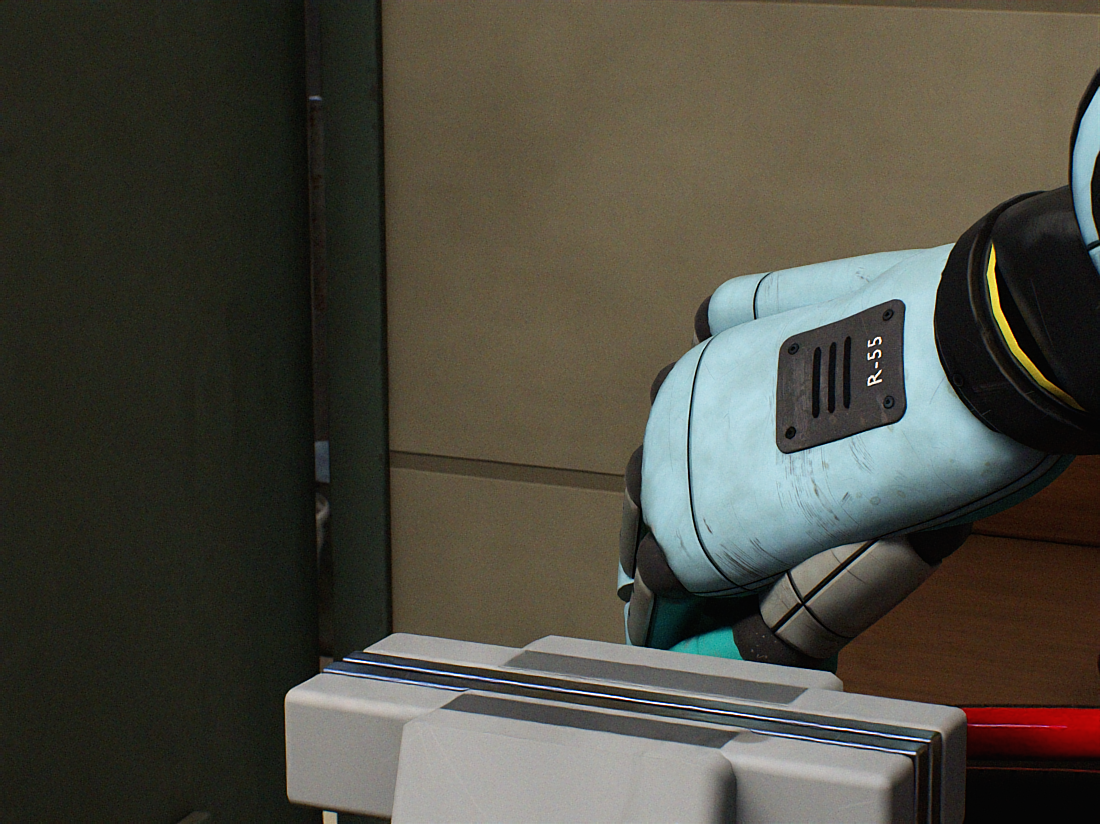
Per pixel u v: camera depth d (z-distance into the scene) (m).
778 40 1.310
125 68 1.237
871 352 0.763
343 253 1.415
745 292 0.819
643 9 1.334
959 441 0.745
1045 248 0.697
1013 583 1.220
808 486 0.768
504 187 1.380
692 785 0.628
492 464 1.411
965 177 1.286
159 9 1.262
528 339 1.390
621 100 1.347
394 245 1.410
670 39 1.331
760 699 0.670
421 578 1.440
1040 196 0.723
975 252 0.729
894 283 0.773
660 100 1.339
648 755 0.633
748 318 0.816
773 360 0.789
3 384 1.161
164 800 1.316
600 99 1.351
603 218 1.362
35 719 1.203
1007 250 0.707
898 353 0.757
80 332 1.216
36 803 1.208
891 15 1.286
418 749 0.654
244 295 1.358
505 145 1.376
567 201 1.368
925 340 0.755
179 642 1.320
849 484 0.761
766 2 1.309
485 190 1.385
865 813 0.622
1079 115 0.677
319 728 0.676
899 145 1.296
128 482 1.264
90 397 1.228
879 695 1.078
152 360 1.277
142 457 1.275
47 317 1.190
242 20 1.337
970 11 1.271
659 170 1.346
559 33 1.353
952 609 1.184
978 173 1.283
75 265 1.209
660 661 0.698
